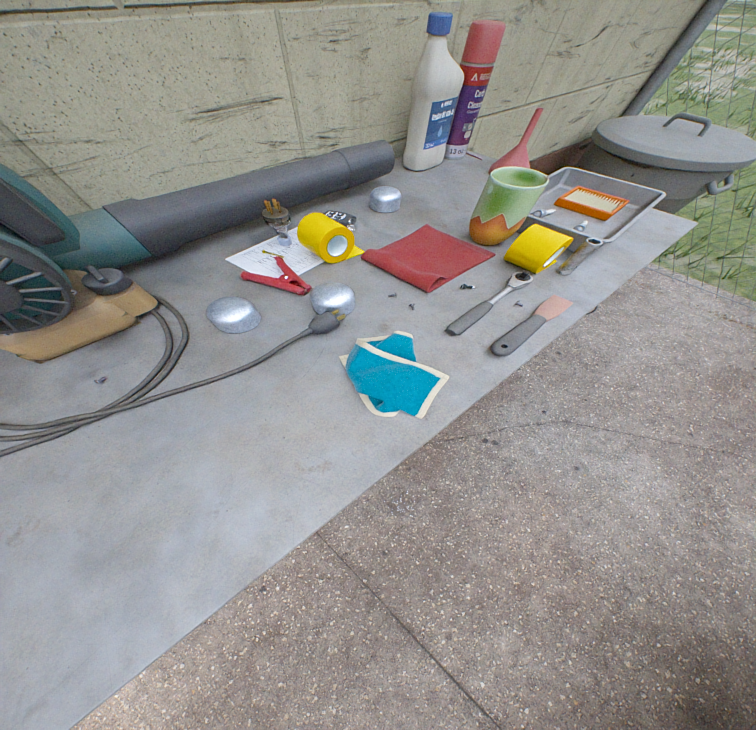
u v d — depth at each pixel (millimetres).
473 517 889
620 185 511
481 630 742
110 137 347
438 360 324
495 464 982
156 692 669
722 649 731
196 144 403
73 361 313
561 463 989
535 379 1181
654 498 931
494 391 1145
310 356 324
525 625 749
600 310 1418
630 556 840
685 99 3486
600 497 930
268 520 231
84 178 362
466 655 715
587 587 797
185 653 707
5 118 292
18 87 282
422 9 440
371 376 288
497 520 886
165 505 235
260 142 450
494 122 743
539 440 1034
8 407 281
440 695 676
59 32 272
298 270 408
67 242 318
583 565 825
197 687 675
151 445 263
